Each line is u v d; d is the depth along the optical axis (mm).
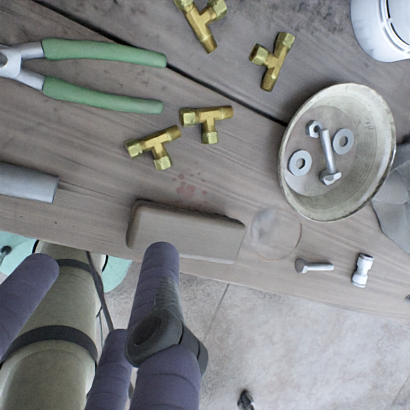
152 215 287
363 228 433
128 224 301
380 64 363
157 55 277
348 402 2028
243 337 1581
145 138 296
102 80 281
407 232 429
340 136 366
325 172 370
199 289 1412
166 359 64
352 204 371
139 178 317
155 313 76
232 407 1711
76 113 283
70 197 303
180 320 80
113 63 280
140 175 317
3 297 95
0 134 270
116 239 329
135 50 270
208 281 1414
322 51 336
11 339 91
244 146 342
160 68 286
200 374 68
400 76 376
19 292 99
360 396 2049
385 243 455
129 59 272
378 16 308
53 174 292
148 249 116
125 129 299
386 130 352
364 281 438
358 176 382
